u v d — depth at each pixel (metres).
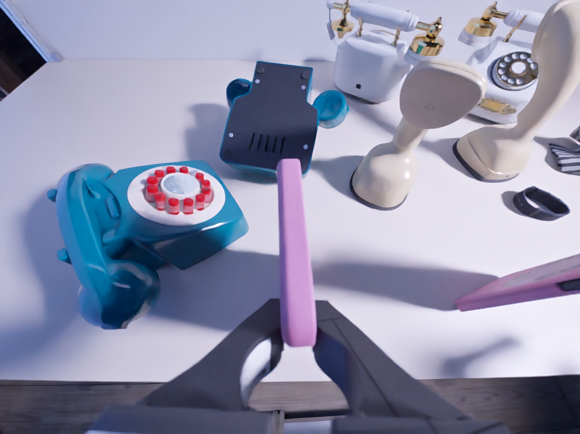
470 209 0.349
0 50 0.724
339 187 0.368
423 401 0.063
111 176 0.279
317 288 0.280
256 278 0.285
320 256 0.303
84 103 0.480
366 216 0.339
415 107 0.200
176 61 0.586
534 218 0.341
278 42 0.561
